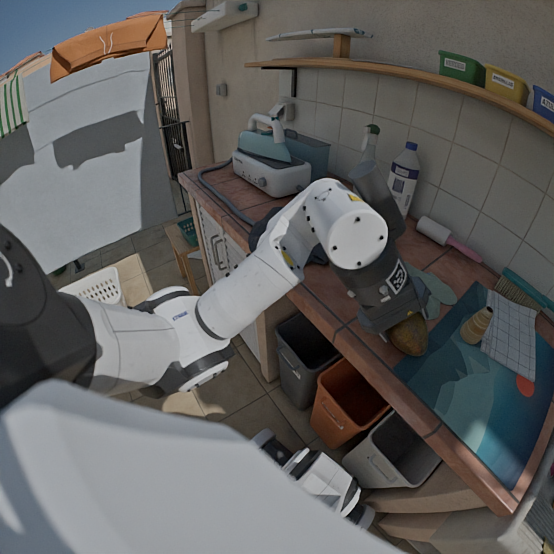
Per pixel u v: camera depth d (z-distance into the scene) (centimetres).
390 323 37.8
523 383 37.1
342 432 81.8
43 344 8.7
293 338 107.6
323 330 51.6
